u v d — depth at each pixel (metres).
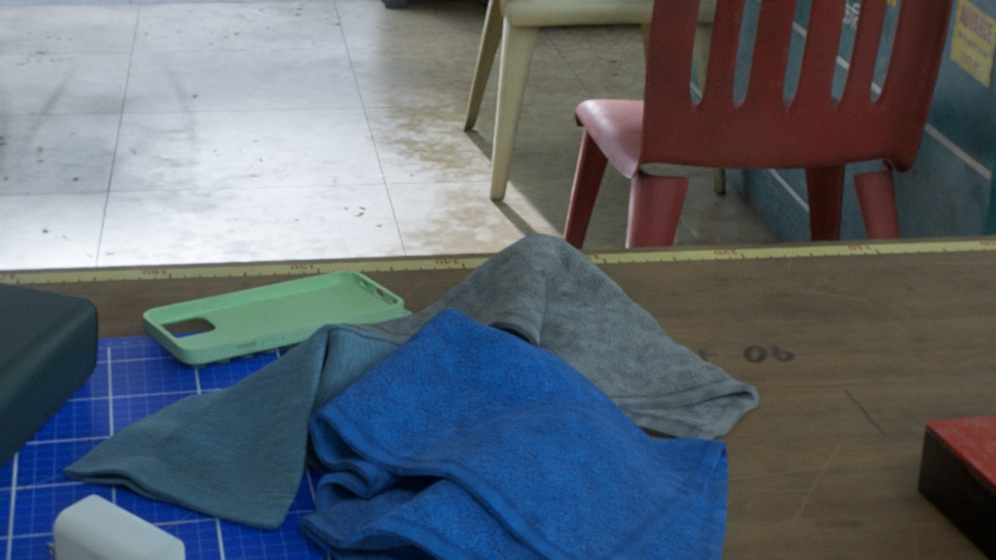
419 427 0.881
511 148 3.720
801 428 0.982
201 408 0.970
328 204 3.709
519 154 4.063
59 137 4.107
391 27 5.189
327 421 0.867
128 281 1.164
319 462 0.899
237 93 4.490
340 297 1.124
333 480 0.869
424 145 4.111
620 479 0.867
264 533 0.856
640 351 1.033
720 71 2.489
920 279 1.199
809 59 2.488
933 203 2.769
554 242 1.085
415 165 3.969
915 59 2.529
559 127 4.272
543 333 1.037
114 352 1.051
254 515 0.861
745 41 3.746
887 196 2.646
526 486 0.840
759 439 0.968
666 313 1.133
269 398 0.911
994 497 0.843
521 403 0.897
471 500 0.829
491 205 3.726
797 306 1.149
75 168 3.896
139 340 1.068
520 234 3.564
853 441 0.969
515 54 3.671
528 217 3.660
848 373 1.053
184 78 4.613
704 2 3.687
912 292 1.177
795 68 3.421
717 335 1.102
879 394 1.026
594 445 0.874
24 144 4.051
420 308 1.132
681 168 3.991
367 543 0.816
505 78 3.689
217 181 3.834
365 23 5.229
